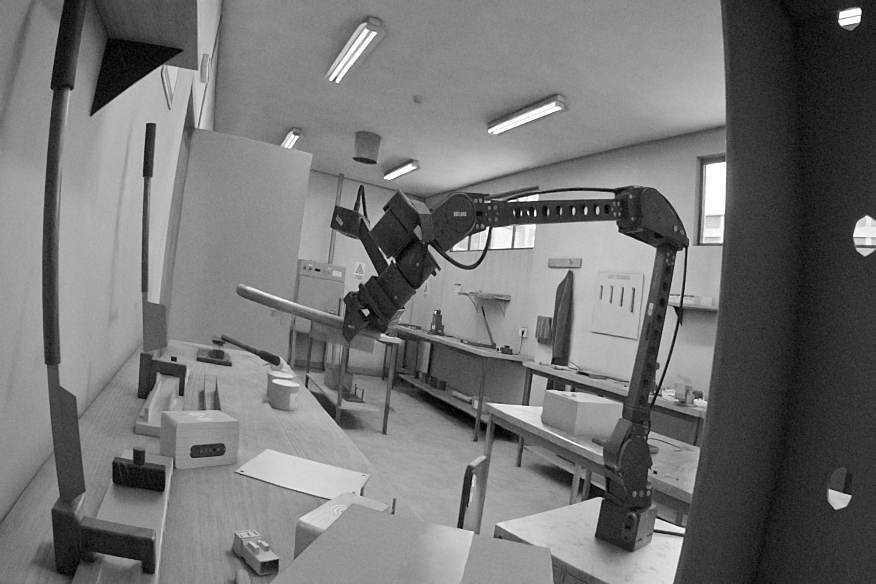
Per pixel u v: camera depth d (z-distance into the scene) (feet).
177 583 1.676
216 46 13.251
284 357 12.843
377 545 1.342
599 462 6.077
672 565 2.747
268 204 12.448
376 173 28.504
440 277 29.689
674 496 4.912
